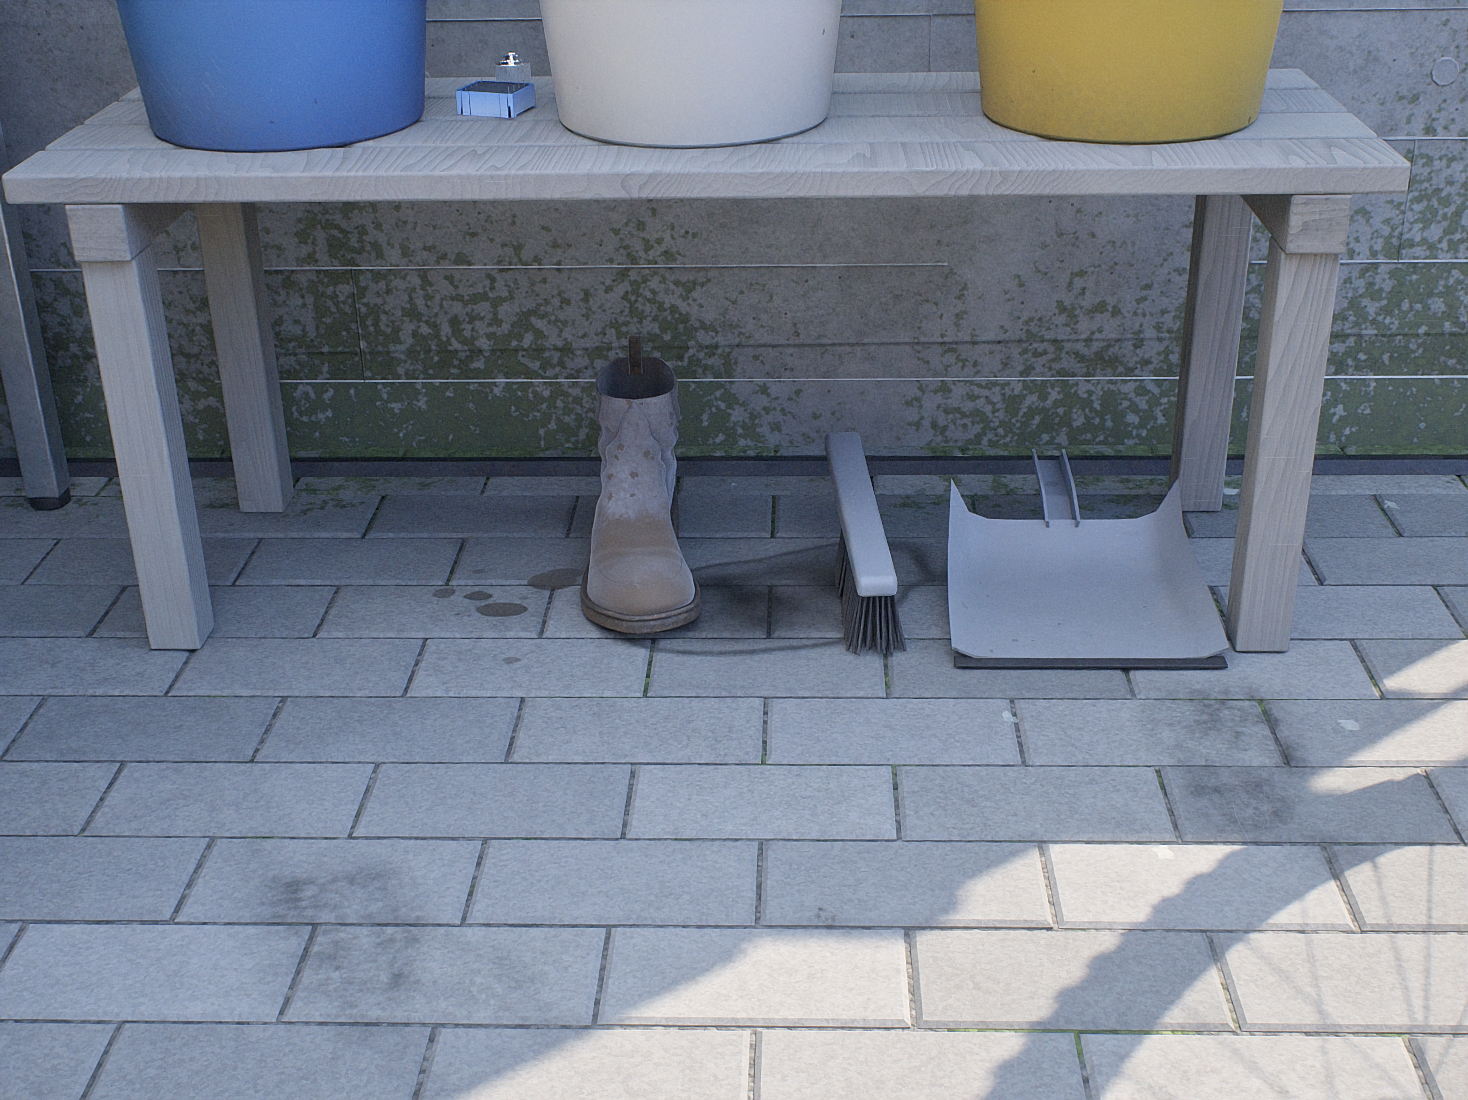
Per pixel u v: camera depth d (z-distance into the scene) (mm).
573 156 1407
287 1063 1114
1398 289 1864
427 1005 1159
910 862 1285
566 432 1965
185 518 1539
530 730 1453
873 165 1367
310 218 1872
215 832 1337
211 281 1725
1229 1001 1154
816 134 1457
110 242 1409
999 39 1430
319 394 1956
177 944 1219
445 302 1906
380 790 1380
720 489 1866
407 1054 1119
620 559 1614
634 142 1426
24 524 1821
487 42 1787
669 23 1368
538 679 1527
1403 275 1857
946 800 1355
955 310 1890
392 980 1181
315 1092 1090
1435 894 1243
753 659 1549
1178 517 1670
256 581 1699
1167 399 1925
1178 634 1563
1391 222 1834
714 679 1519
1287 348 1423
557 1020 1147
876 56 1779
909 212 1847
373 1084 1096
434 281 1897
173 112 1439
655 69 1389
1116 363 1910
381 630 1608
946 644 1567
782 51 1403
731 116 1410
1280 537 1494
